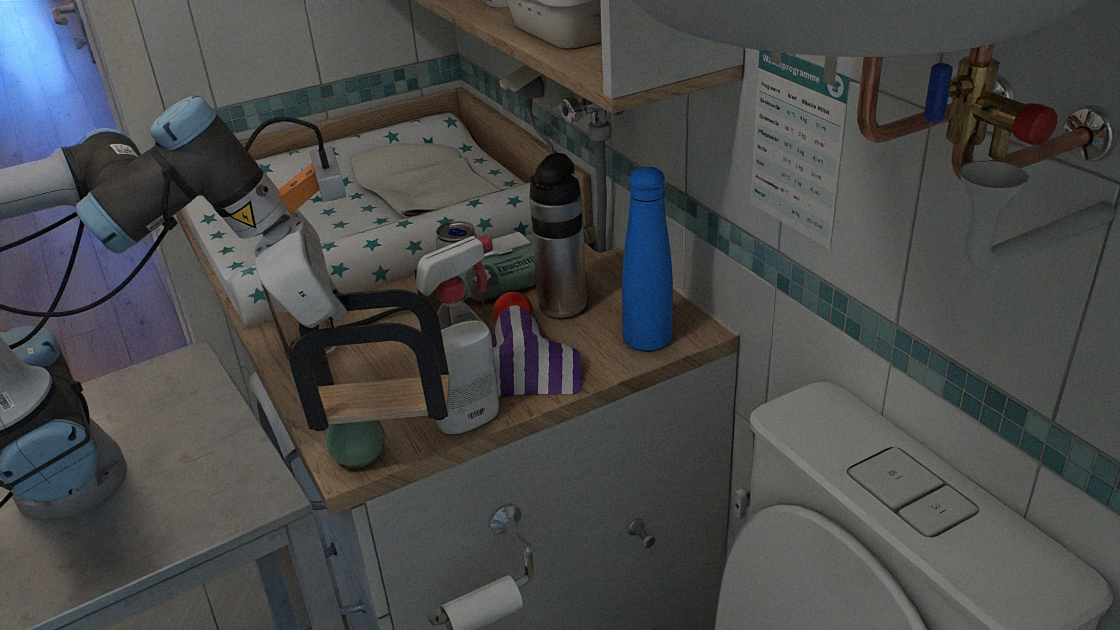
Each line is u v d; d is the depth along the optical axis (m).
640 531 1.439
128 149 0.994
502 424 1.236
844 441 1.107
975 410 1.018
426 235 1.546
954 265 0.981
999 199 0.705
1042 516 0.982
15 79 5.391
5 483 0.965
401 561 1.247
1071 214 0.799
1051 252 0.875
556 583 1.426
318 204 1.739
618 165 1.527
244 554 1.117
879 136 0.816
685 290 1.466
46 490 0.989
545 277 1.394
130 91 1.701
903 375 1.099
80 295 3.357
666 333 1.342
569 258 1.373
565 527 1.377
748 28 0.547
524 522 1.329
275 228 1.051
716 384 1.396
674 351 1.347
